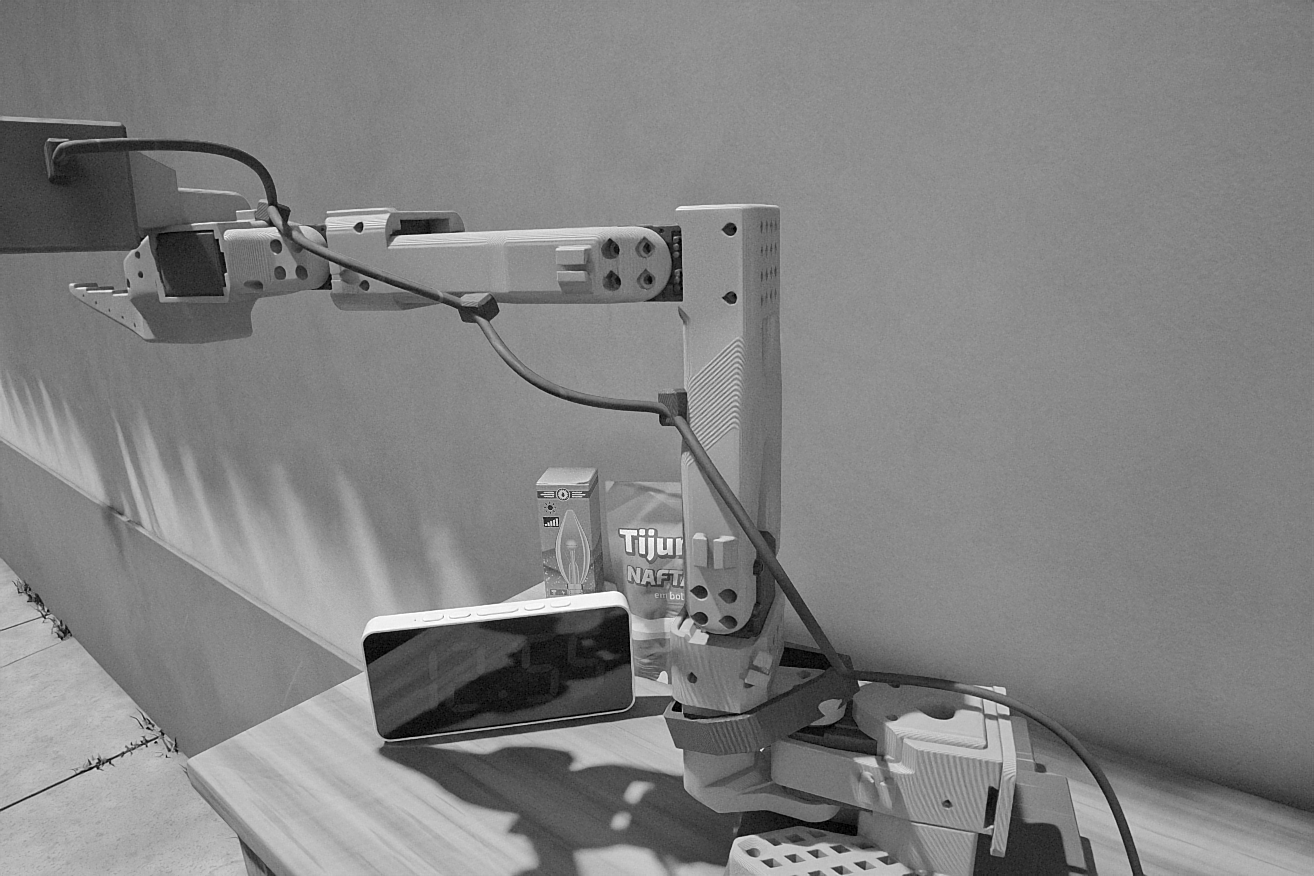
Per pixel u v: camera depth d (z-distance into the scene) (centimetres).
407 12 64.4
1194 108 33.2
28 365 178.9
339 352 83.9
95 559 173.7
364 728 44.8
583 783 39.9
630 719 45.0
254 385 99.5
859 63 42.1
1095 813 36.2
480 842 36.1
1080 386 38.9
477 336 68.3
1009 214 39.2
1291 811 35.3
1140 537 38.7
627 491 46.1
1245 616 36.5
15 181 23.1
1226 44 31.9
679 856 34.9
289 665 111.4
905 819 26.9
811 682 27.9
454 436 73.9
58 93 124.4
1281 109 31.3
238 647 123.8
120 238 25.3
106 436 148.8
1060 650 42.6
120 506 153.7
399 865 34.7
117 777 156.4
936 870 26.9
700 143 49.6
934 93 40.0
